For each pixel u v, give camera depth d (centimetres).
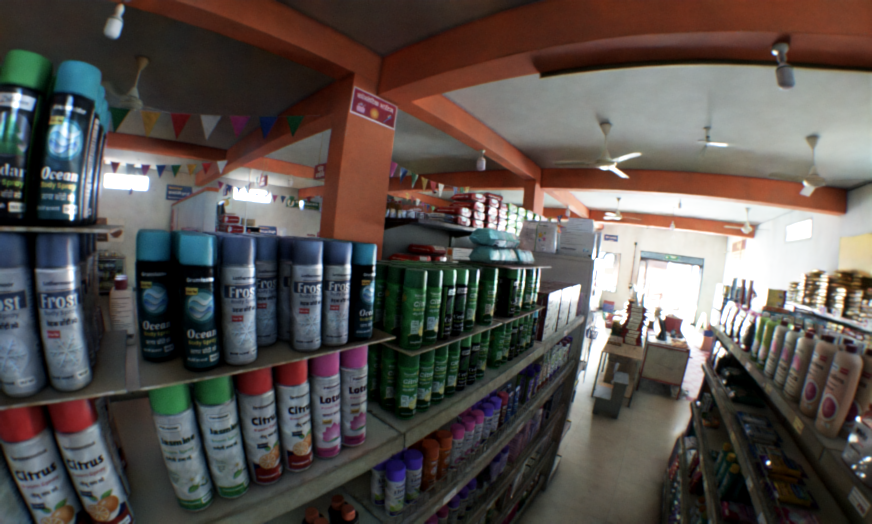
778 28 62.2
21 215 13.6
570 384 203.3
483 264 97.2
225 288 32.4
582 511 185.7
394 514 66.2
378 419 62.2
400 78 189.6
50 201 15.4
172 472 26.5
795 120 142.8
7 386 12.3
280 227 944.4
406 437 58.3
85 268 22.2
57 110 14.3
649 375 394.6
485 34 148.3
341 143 192.7
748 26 70.1
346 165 195.8
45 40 94.7
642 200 578.6
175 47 156.0
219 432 31.4
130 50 142.6
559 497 203.4
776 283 406.2
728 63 93.8
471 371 83.2
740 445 87.5
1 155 11.0
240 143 413.9
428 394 67.4
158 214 634.7
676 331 422.7
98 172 26.8
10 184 12.2
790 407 58.9
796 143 170.8
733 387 134.1
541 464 179.8
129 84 191.4
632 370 453.0
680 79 160.6
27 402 13.4
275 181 833.5
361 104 195.6
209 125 189.4
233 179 793.4
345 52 176.5
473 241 99.7
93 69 16.2
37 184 14.5
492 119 308.0
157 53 157.1
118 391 21.1
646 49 108.2
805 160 189.5
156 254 28.3
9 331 12.8
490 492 116.8
